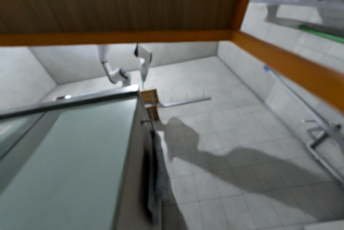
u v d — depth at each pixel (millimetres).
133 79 1983
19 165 329
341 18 616
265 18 1069
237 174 794
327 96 159
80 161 310
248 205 679
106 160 302
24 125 454
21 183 291
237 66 1577
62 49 1891
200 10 342
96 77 2236
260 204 674
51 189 271
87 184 267
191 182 800
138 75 2061
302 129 867
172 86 1666
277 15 957
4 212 251
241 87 1433
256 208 665
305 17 774
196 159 903
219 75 1689
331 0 378
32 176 300
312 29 716
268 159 831
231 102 1282
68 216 230
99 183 265
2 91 1494
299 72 190
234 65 1644
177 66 2086
